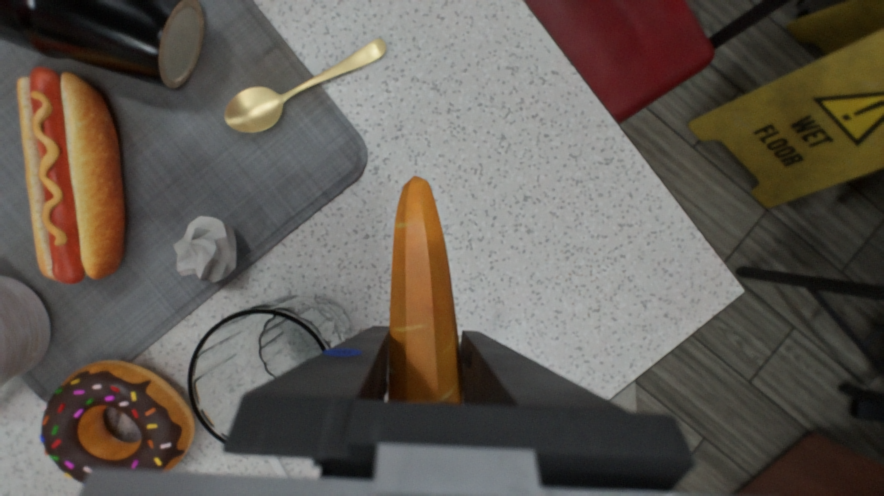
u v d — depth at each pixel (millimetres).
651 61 631
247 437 68
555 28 627
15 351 315
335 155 356
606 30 628
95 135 318
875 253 1138
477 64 358
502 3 356
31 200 309
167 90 351
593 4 627
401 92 357
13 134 350
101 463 329
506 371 100
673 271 368
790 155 985
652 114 1112
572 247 365
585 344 368
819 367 1146
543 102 360
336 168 356
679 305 369
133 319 357
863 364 1148
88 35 284
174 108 352
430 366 148
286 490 63
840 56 796
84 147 312
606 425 67
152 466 329
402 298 154
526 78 359
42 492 363
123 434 363
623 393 1125
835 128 885
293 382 82
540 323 367
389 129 358
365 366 98
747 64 1113
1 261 353
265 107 350
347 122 355
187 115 352
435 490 59
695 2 1104
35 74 301
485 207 362
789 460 1116
